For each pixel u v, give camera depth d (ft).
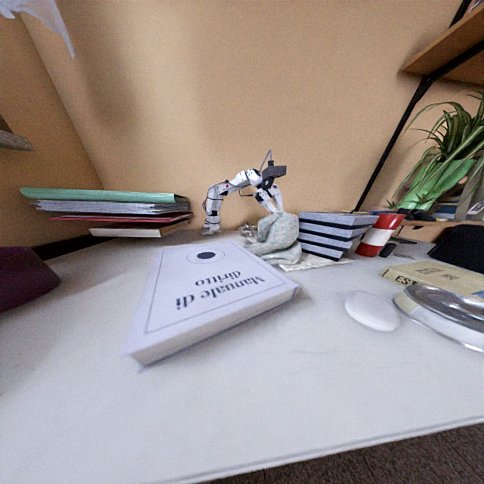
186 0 1.031
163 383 0.322
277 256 0.954
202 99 1.327
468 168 1.252
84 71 1.163
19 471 0.214
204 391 0.311
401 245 1.586
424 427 0.271
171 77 1.231
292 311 0.552
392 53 1.290
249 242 1.492
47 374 0.331
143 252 1.108
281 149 1.625
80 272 0.783
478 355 0.409
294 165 1.735
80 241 1.351
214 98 1.332
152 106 1.318
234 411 0.283
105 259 0.959
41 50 1.085
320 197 2.008
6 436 0.244
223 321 0.425
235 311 0.410
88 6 1.004
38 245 1.072
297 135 1.565
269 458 0.232
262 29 1.139
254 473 1.116
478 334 0.405
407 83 1.418
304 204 2.043
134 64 1.170
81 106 1.271
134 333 0.329
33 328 0.444
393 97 1.468
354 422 0.274
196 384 0.323
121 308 0.537
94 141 1.414
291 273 0.855
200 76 1.245
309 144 1.626
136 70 1.189
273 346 0.414
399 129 1.606
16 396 0.293
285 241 0.998
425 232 2.620
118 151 1.478
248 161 1.658
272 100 1.383
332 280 0.792
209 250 0.904
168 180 1.681
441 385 0.336
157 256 0.779
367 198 2.096
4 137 0.836
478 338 0.408
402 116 1.569
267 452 0.238
